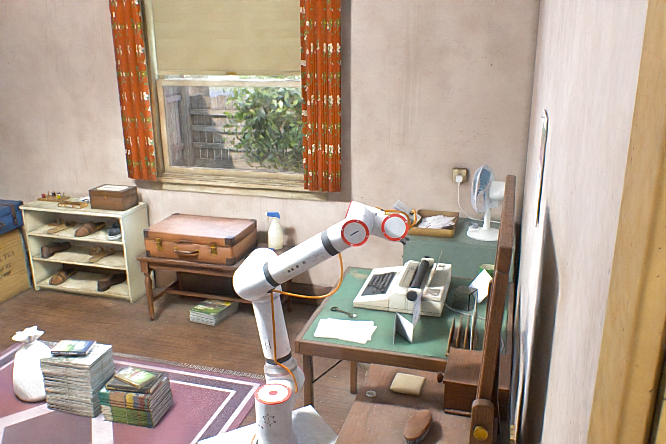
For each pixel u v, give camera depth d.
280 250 3.987
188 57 4.030
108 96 4.251
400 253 3.973
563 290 0.873
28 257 4.762
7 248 4.363
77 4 4.107
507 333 2.368
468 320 2.284
